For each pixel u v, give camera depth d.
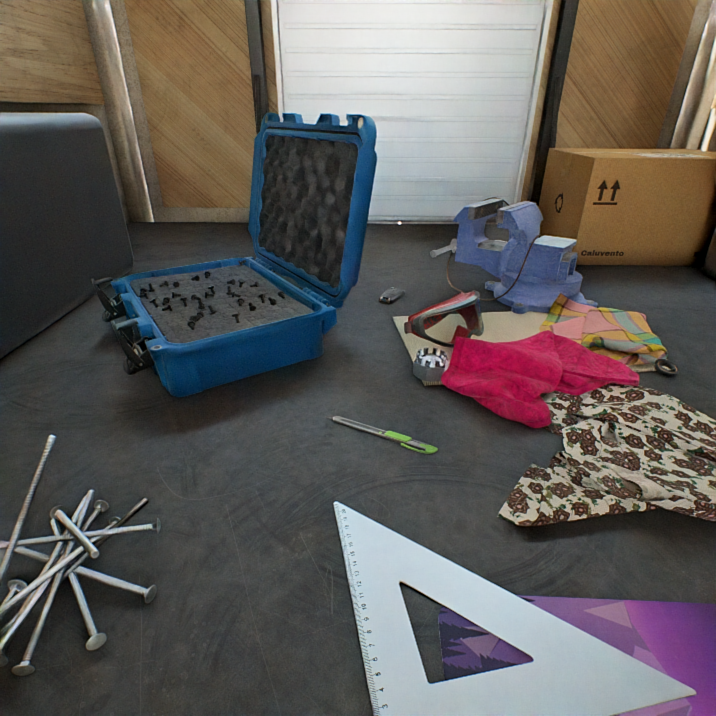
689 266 1.178
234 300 0.760
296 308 0.735
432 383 0.658
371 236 1.442
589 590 0.378
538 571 0.393
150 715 0.298
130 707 0.302
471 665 0.324
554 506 0.434
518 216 0.883
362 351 0.751
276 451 0.530
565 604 0.365
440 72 1.398
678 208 1.115
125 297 0.743
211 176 1.594
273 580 0.384
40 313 0.781
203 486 0.480
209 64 1.437
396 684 0.313
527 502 0.458
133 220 1.608
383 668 0.321
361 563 0.396
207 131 1.527
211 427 0.569
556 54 1.370
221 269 0.909
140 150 1.559
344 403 0.617
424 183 1.551
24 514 0.375
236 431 0.562
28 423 0.574
